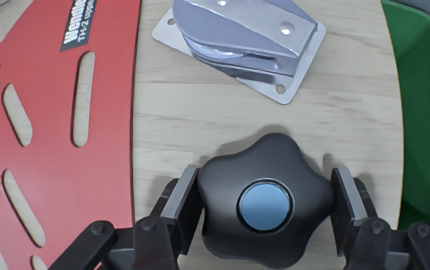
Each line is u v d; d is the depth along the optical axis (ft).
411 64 1.733
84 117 0.535
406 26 1.544
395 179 0.406
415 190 1.596
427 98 1.505
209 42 0.425
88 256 0.226
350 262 0.175
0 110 0.588
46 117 0.542
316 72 0.470
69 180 0.501
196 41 0.434
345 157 0.434
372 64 0.453
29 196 0.516
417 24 1.452
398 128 0.421
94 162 0.498
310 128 0.454
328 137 0.446
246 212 0.326
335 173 0.341
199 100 0.497
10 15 0.698
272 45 0.406
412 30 1.556
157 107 0.509
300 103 0.465
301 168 0.326
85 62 0.563
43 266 0.492
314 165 0.442
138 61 0.536
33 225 0.515
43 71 0.572
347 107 0.448
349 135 0.439
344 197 0.286
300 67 0.472
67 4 0.606
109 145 0.498
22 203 0.532
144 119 0.509
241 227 0.319
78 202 0.489
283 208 0.319
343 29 0.476
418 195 1.533
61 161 0.513
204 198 0.345
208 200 0.340
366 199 0.289
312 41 0.477
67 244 0.477
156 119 0.505
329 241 0.410
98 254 0.236
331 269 0.398
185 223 0.318
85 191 0.490
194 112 0.495
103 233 0.261
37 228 0.512
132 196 0.480
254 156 0.339
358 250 0.200
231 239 0.323
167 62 0.523
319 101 0.460
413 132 1.734
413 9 1.336
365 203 0.282
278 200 0.322
